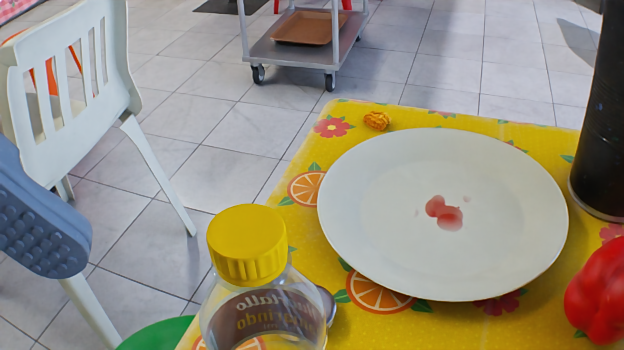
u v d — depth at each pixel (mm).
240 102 2105
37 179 899
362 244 388
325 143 529
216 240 185
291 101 2090
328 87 2091
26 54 786
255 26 2838
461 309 336
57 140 937
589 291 268
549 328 307
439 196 437
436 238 393
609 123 362
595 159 385
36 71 824
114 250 1387
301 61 2069
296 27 2386
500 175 452
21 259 105
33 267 106
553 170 462
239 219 195
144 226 1477
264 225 192
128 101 1219
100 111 1076
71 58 2633
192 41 2707
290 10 2603
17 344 1045
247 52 2132
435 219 412
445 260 372
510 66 2266
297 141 1839
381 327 329
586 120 400
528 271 337
